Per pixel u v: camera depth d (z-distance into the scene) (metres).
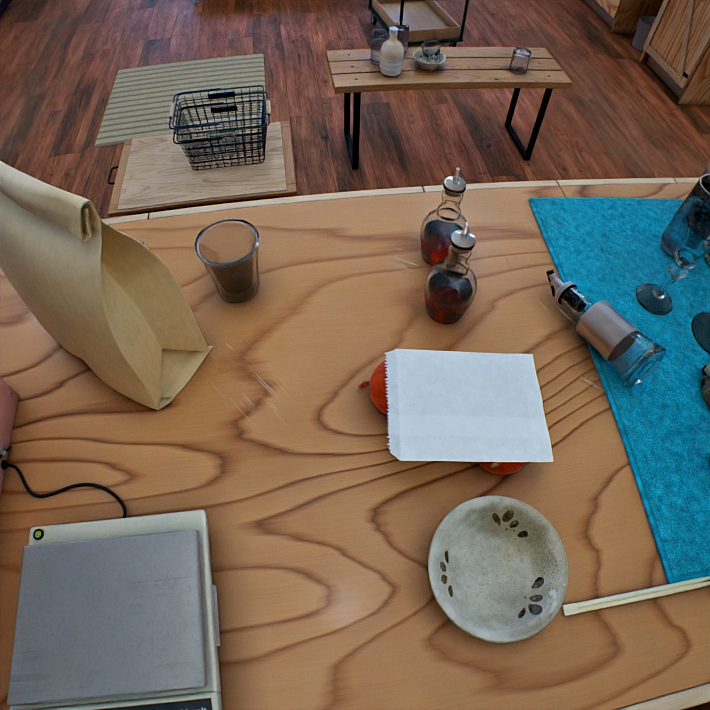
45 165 2.447
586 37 3.351
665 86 3.025
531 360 0.610
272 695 0.472
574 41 3.301
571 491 0.591
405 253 0.789
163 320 0.584
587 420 0.642
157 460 0.603
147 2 3.550
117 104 2.731
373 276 0.763
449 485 0.595
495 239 0.811
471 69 2.142
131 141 2.374
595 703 0.467
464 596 0.511
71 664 0.428
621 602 0.514
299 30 3.241
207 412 0.639
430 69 2.108
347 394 0.657
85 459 0.600
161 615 0.457
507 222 0.833
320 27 3.269
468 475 0.602
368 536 0.562
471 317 0.726
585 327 0.669
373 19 3.255
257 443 0.619
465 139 2.576
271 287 0.748
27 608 0.452
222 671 0.482
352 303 0.735
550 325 0.722
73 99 2.790
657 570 0.538
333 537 0.561
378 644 0.501
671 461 0.606
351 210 0.839
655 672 0.481
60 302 0.499
